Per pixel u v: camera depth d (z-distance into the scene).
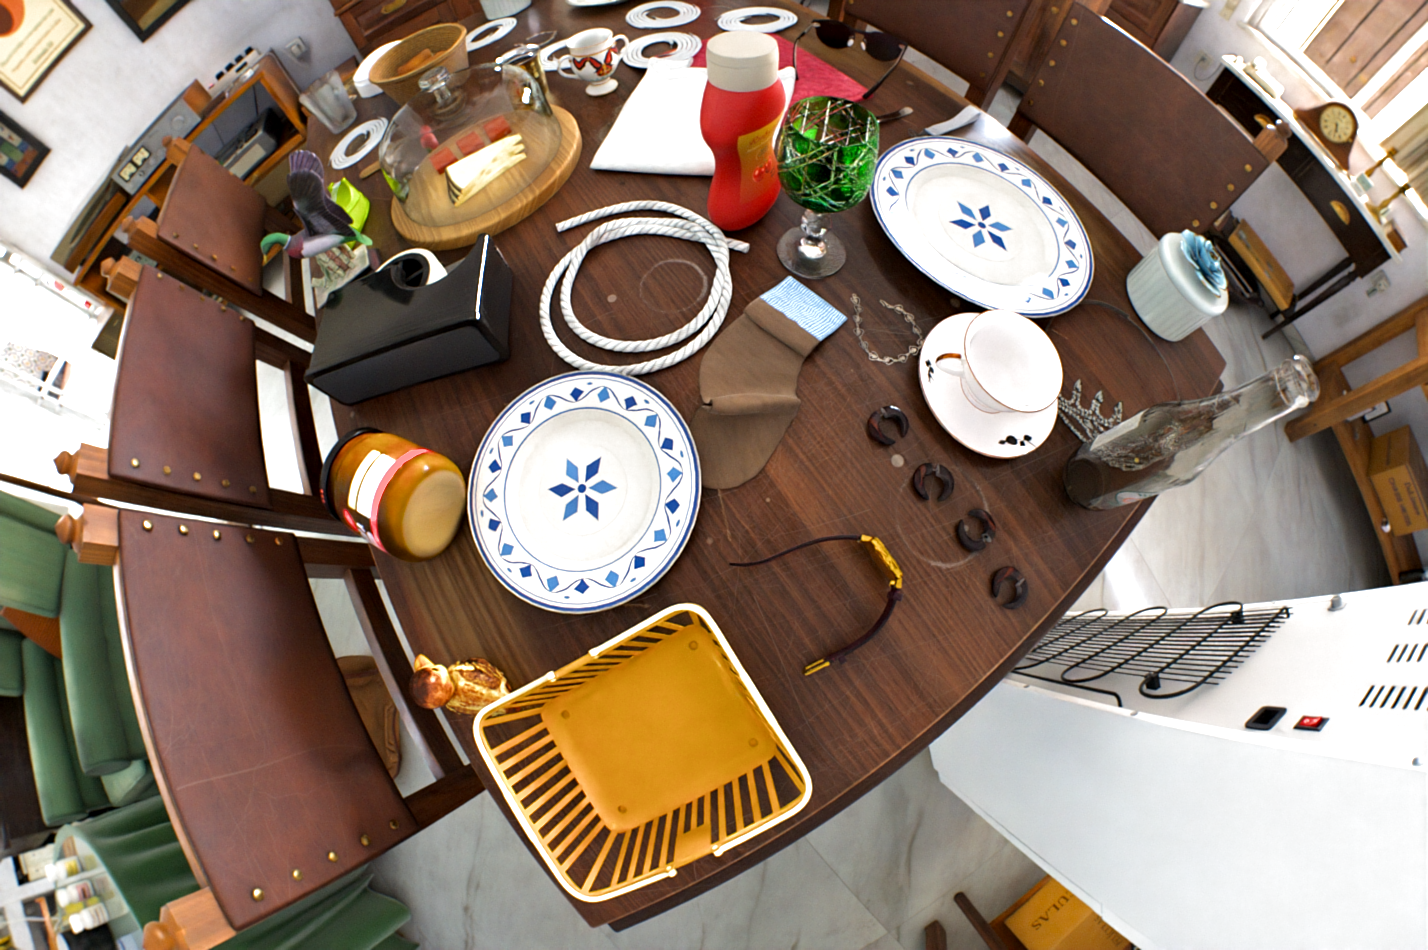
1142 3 0.802
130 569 0.180
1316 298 0.917
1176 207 0.438
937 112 0.489
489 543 0.329
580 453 0.360
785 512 0.349
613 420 0.365
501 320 0.378
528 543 0.338
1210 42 0.840
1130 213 1.420
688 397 0.377
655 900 0.265
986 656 0.313
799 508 0.350
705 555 0.342
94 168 0.551
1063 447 0.358
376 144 0.520
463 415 0.379
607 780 0.291
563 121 0.469
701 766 0.294
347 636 1.032
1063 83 0.471
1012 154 0.467
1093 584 1.032
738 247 0.411
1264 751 0.163
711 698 0.309
